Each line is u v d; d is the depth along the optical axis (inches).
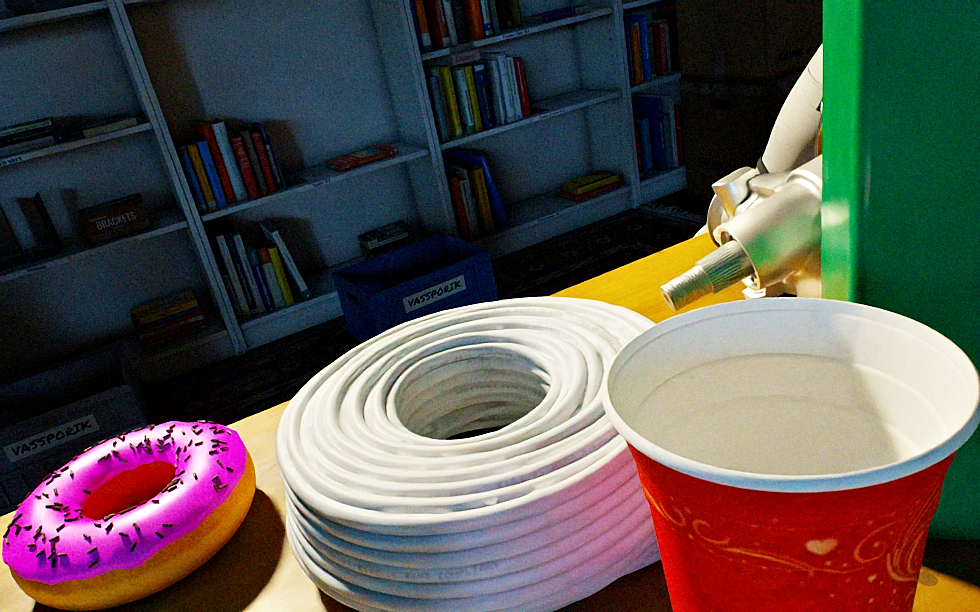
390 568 9.62
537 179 119.04
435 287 84.36
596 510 9.36
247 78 94.99
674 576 7.19
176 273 98.08
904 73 7.70
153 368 90.69
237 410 81.39
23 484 70.21
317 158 102.05
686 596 7.10
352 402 11.92
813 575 6.04
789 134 31.33
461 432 14.17
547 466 9.51
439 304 85.27
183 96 92.25
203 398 85.59
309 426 11.73
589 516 9.32
